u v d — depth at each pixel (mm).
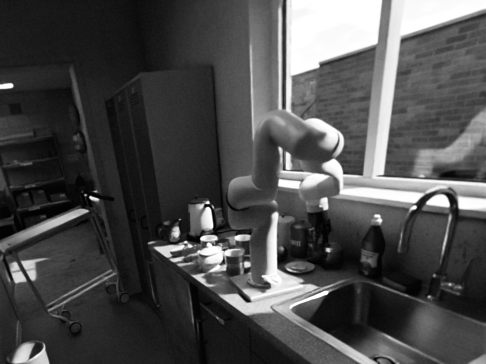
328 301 1170
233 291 1261
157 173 1983
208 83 1918
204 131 2006
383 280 1146
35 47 2459
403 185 1223
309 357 863
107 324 2965
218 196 2192
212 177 2129
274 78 1659
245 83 1684
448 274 1049
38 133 6139
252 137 1752
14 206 6241
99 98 2734
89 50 2594
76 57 2570
